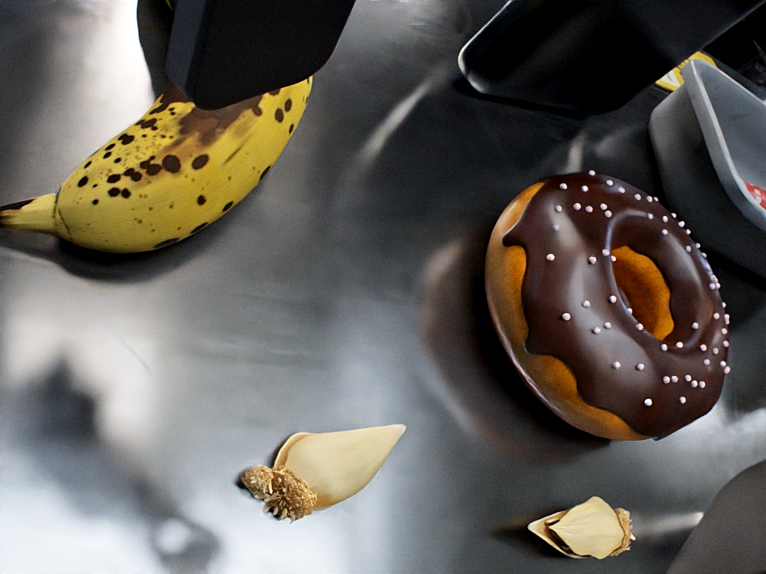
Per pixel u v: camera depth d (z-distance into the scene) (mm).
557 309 182
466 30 282
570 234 190
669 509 221
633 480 217
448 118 247
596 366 180
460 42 275
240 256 181
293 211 195
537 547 187
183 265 171
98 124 175
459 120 250
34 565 123
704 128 267
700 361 195
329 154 211
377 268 201
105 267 160
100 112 176
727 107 319
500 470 192
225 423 159
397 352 192
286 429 167
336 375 180
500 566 179
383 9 260
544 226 192
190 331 165
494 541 181
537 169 260
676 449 235
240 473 156
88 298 155
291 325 180
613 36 227
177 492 146
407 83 245
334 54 233
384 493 172
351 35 242
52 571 124
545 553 188
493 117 261
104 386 148
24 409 136
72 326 150
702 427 248
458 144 243
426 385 192
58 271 153
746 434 264
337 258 196
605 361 180
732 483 70
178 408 155
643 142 317
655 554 209
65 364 145
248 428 162
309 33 76
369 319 192
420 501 176
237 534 149
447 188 230
